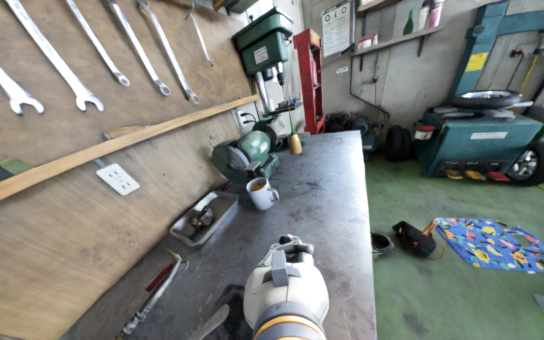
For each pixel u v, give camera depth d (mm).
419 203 1160
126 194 360
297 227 364
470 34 1011
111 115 325
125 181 356
